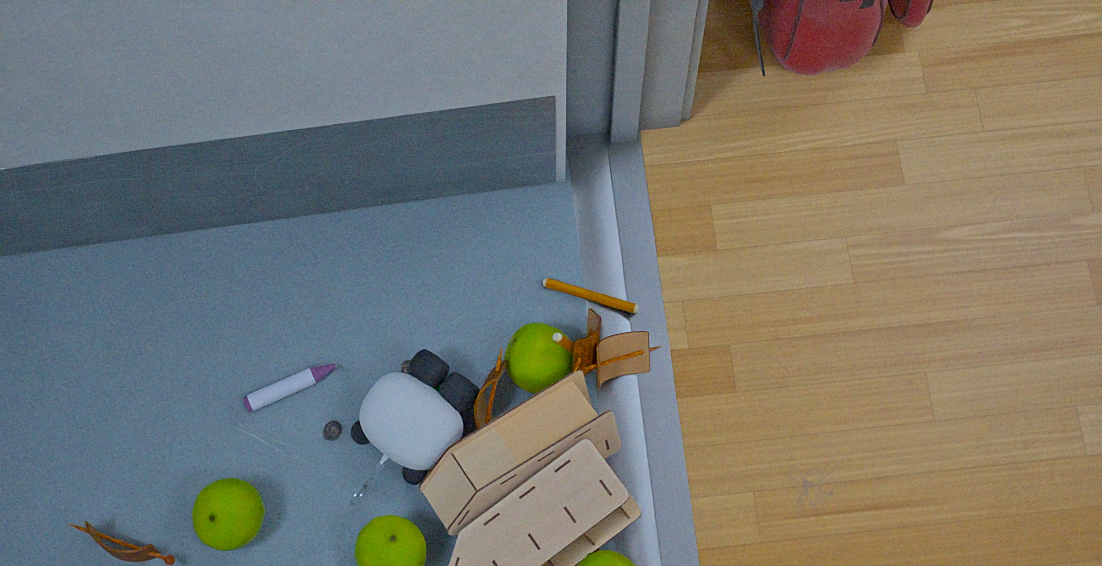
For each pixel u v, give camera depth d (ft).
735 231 6.091
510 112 5.567
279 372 5.920
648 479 5.784
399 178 5.905
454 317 5.985
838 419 5.856
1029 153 6.187
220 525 5.522
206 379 5.913
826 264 6.047
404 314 5.990
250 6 4.764
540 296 6.010
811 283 6.023
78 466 5.812
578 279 6.030
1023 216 6.105
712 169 6.172
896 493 5.769
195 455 5.823
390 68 5.197
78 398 5.892
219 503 5.527
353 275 6.039
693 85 5.986
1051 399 5.877
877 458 5.810
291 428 5.853
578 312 5.989
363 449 5.827
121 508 5.762
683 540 5.712
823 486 5.778
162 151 5.474
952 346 5.943
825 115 6.242
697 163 6.180
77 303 6.009
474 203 6.129
